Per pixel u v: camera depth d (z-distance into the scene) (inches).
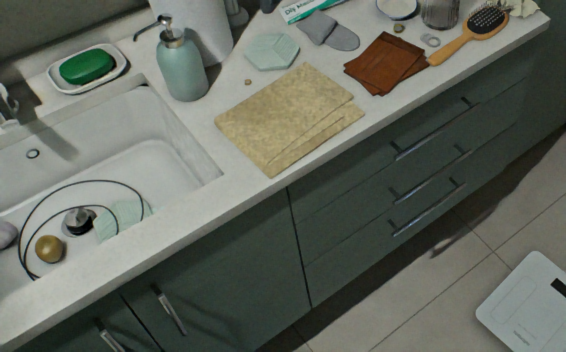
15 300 37.28
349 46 52.54
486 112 62.29
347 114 48.22
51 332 38.70
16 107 45.10
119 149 51.30
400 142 53.99
